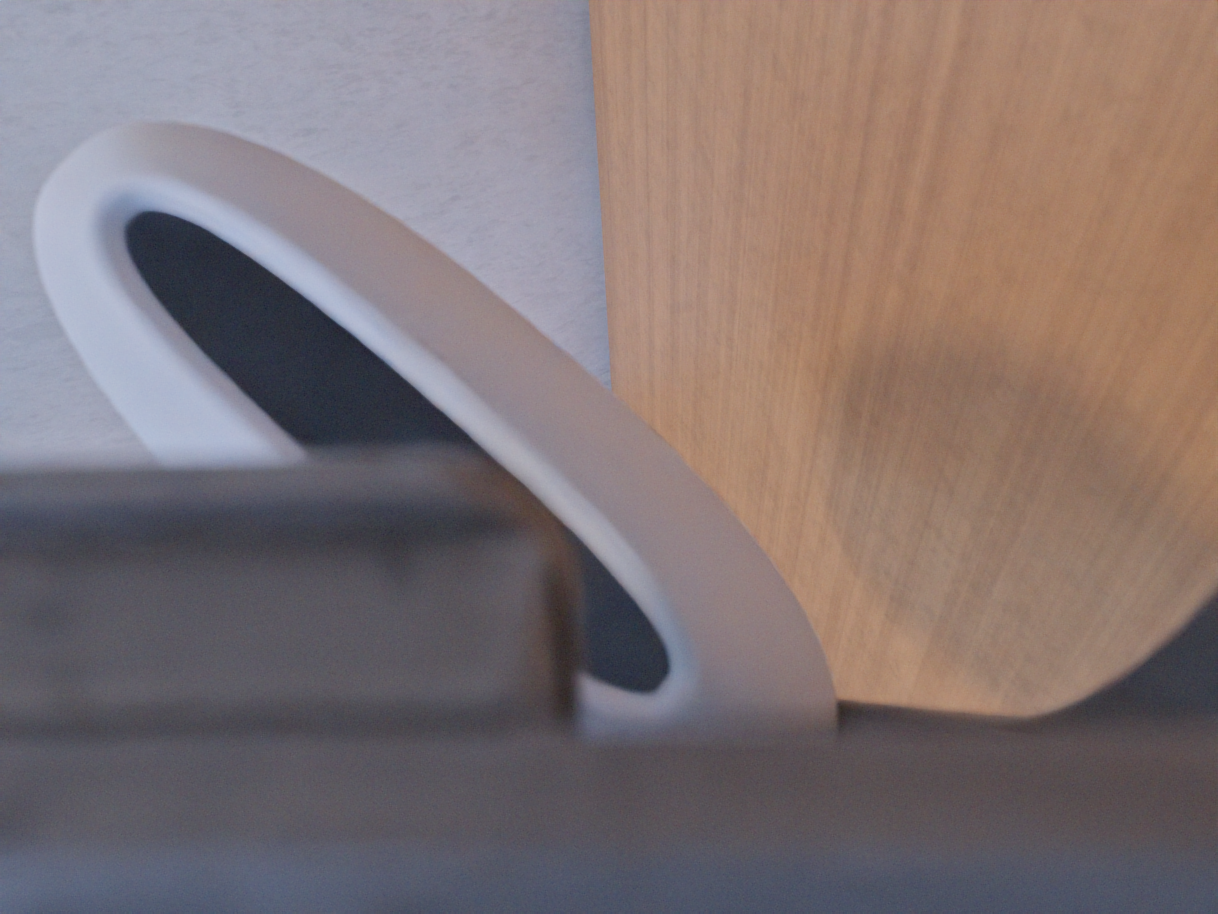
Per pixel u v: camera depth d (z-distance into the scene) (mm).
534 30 396
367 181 408
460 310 106
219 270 174
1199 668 54
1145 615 208
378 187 412
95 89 341
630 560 93
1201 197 164
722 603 98
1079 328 198
